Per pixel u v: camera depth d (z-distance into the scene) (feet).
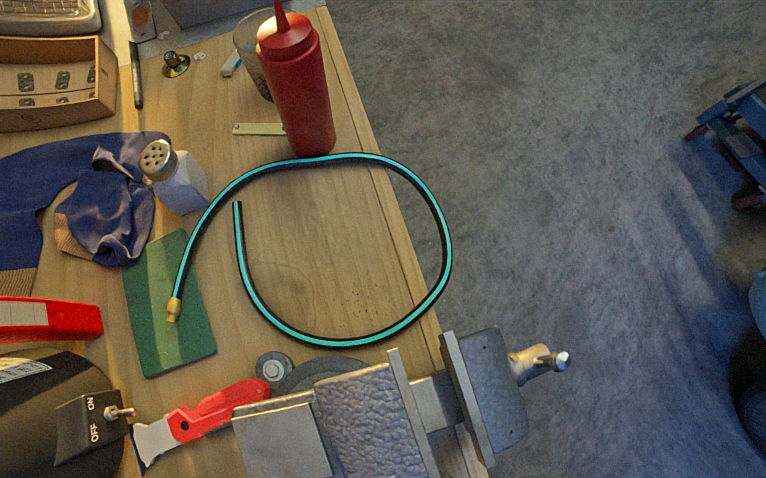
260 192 1.361
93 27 1.620
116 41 1.641
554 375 3.926
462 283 4.265
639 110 5.154
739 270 4.325
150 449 1.018
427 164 4.726
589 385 3.874
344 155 1.356
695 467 3.590
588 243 4.428
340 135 1.438
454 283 4.265
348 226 1.323
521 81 5.219
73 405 0.909
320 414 0.846
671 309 4.150
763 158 4.133
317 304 1.238
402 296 1.250
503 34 5.555
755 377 3.901
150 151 1.065
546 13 5.804
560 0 5.948
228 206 1.343
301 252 1.292
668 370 3.907
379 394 0.762
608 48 5.579
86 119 1.461
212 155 1.413
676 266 4.336
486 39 5.495
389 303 1.242
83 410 0.906
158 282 1.218
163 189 1.132
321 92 1.091
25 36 1.625
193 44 1.627
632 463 3.583
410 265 1.283
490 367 0.784
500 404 0.755
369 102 5.022
